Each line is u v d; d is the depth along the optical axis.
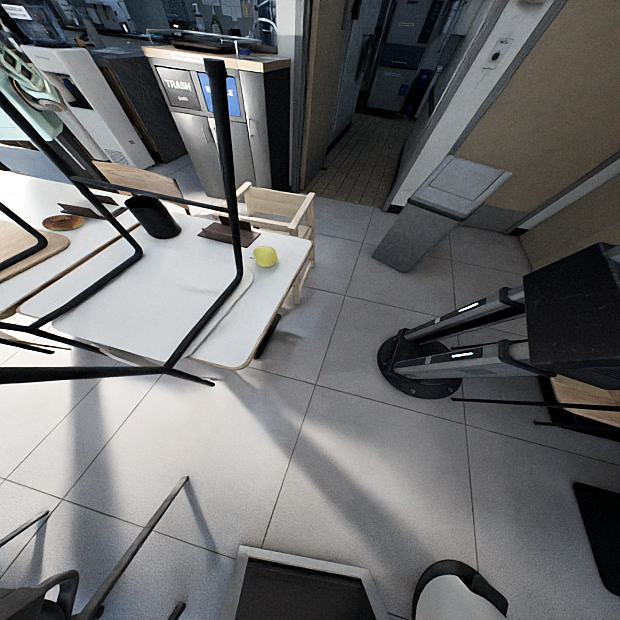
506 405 1.097
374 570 0.733
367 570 0.718
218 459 0.884
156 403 0.992
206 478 0.846
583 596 0.730
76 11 3.154
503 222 1.977
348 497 0.841
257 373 1.107
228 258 0.636
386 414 1.032
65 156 1.249
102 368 0.251
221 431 0.944
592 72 1.100
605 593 0.737
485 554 0.774
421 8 3.286
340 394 1.073
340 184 2.478
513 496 0.878
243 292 0.551
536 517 0.844
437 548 0.774
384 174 2.735
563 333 0.411
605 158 1.394
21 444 0.869
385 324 1.346
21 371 0.171
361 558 0.747
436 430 1.005
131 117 2.100
